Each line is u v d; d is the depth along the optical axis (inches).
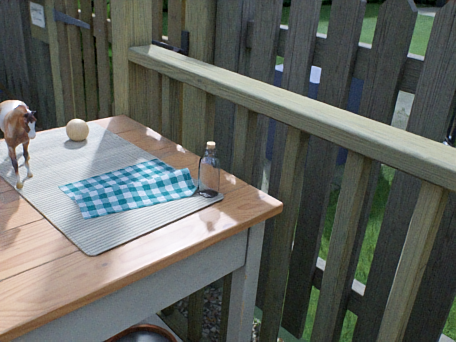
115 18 43.87
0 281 23.65
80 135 39.22
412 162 24.70
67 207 30.11
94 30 71.38
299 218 50.28
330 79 42.73
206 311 61.42
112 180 33.77
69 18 75.11
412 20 35.95
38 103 102.91
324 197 46.87
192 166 37.20
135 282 26.85
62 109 87.20
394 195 40.80
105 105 73.59
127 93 45.79
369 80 39.76
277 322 39.60
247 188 34.47
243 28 49.84
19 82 107.96
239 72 51.92
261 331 40.41
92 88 75.53
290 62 45.79
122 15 42.81
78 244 26.61
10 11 101.00
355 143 27.10
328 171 45.64
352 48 40.21
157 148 39.92
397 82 38.10
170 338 41.18
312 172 47.23
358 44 40.60
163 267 26.50
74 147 38.62
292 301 54.62
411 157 24.69
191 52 53.90
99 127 43.02
